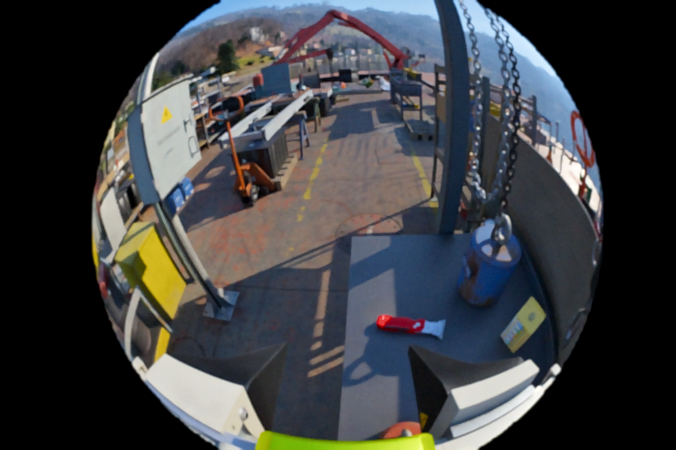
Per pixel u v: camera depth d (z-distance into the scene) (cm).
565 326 37.6
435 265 74.4
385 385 47.3
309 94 417.9
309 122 498.3
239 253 206.1
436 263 75.0
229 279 183.1
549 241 58.3
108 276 77.6
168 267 154.7
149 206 303.8
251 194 256.3
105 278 69.1
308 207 251.0
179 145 91.3
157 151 74.8
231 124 547.2
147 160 69.8
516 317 44.8
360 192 265.1
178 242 119.5
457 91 55.4
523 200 76.9
